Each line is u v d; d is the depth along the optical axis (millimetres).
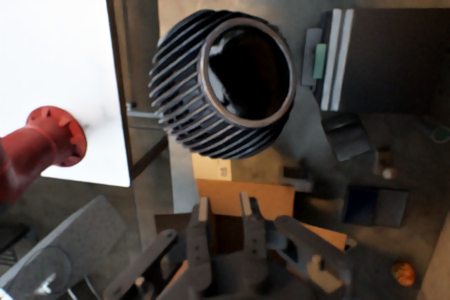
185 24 367
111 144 849
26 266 1471
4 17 762
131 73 1686
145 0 1514
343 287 141
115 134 833
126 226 2117
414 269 773
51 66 790
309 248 157
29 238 2431
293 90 380
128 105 1669
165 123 1767
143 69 1662
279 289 134
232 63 342
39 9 735
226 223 834
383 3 561
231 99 339
